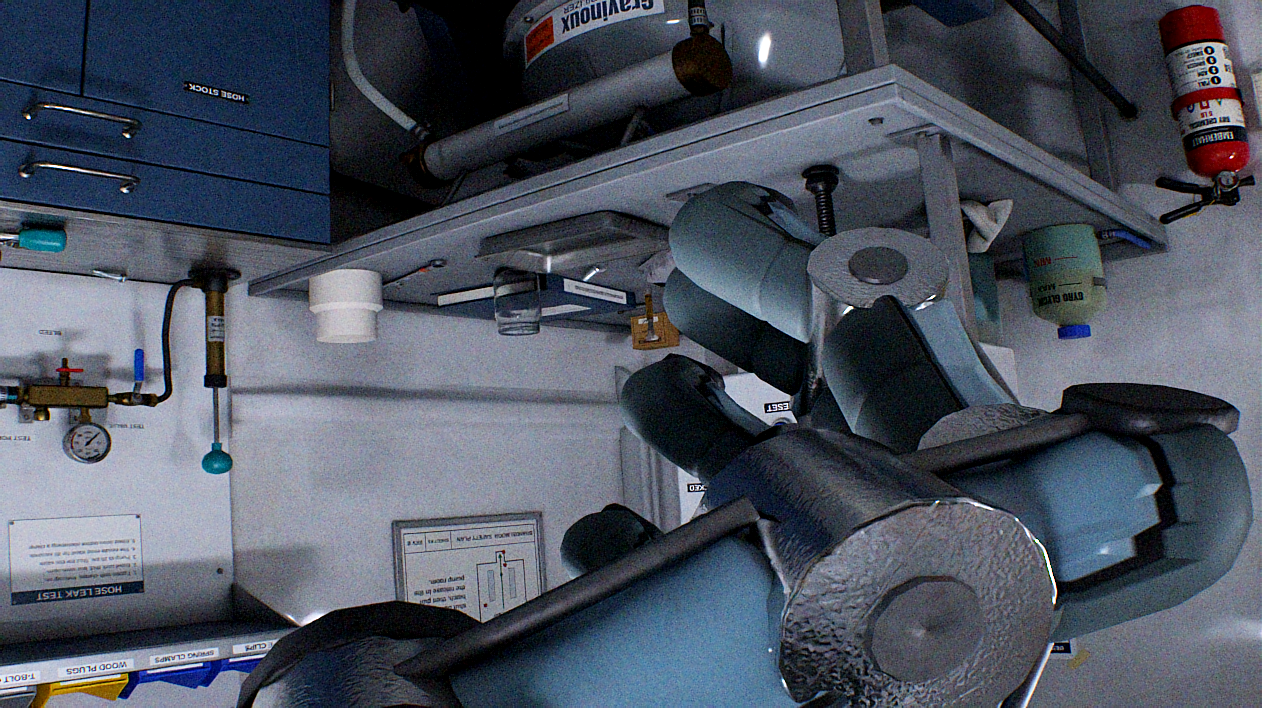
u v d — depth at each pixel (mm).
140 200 1326
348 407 1867
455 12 1945
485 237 1563
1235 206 1708
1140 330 1805
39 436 1478
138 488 1578
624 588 66
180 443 1642
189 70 1404
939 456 69
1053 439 70
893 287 113
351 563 1863
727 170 1290
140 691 1521
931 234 1159
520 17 1689
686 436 154
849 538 59
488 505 2122
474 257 1557
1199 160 1655
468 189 2219
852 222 1592
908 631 61
